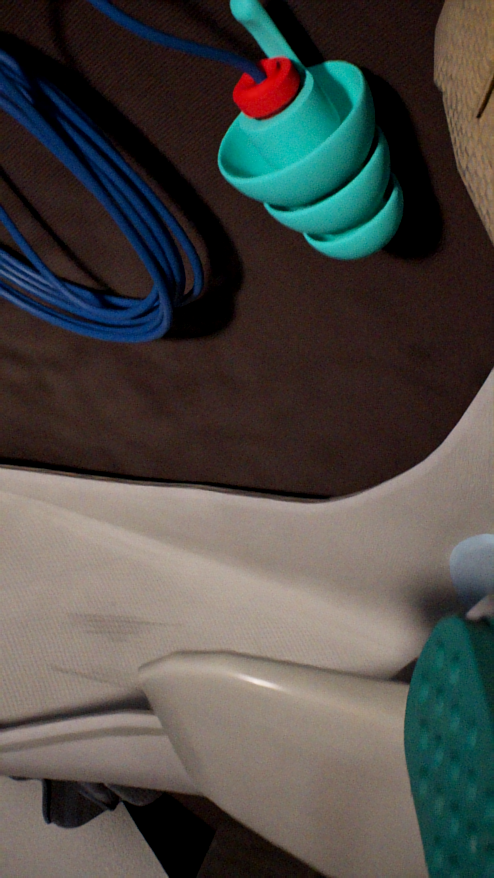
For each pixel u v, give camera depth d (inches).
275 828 13.11
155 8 11.75
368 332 13.81
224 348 14.86
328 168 10.85
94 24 12.14
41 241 14.65
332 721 11.08
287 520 15.92
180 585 17.45
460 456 13.79
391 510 15.01
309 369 14.59
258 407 15.42
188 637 17.20
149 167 13.22
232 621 17.36
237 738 11.84
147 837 27.27
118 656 16.98
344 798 11.97
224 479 16.75
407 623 17.30
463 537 15.10
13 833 22.99
